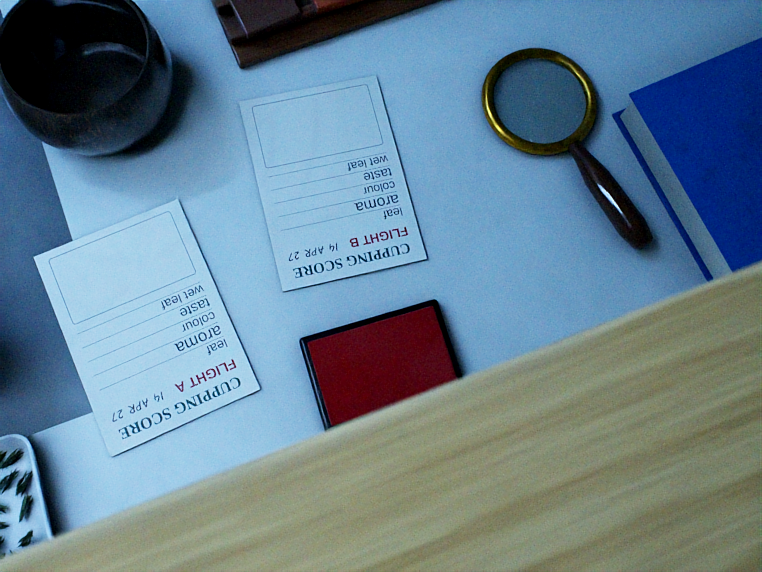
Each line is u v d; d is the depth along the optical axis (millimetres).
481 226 555
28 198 536
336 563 114
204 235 538
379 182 555
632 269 555
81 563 112
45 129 492
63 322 514
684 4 614
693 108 552
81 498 490
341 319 531
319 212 546
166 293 524
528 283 547
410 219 550
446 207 557
